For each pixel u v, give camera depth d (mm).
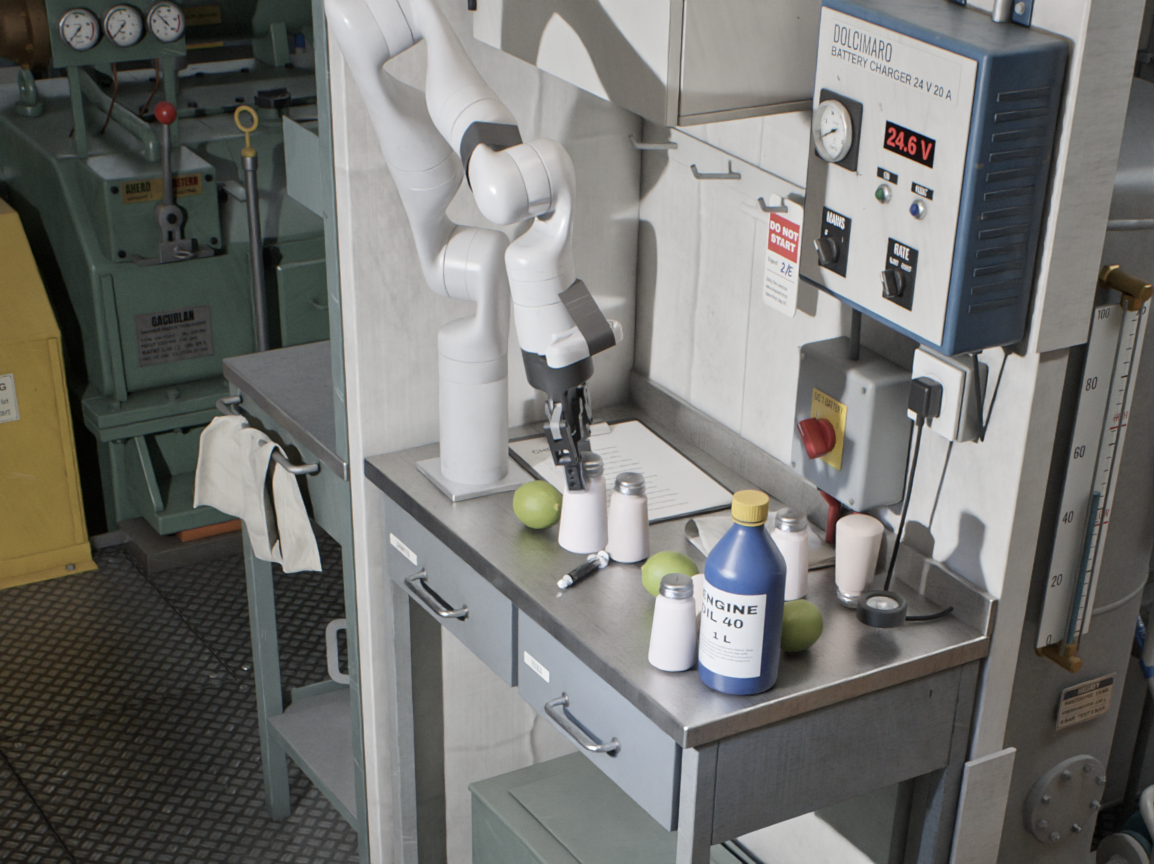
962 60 1992
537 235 2040
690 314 2755
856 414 2377
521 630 2494
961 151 2031
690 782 2252
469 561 2538
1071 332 2190
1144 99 2358
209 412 4297
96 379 4247
